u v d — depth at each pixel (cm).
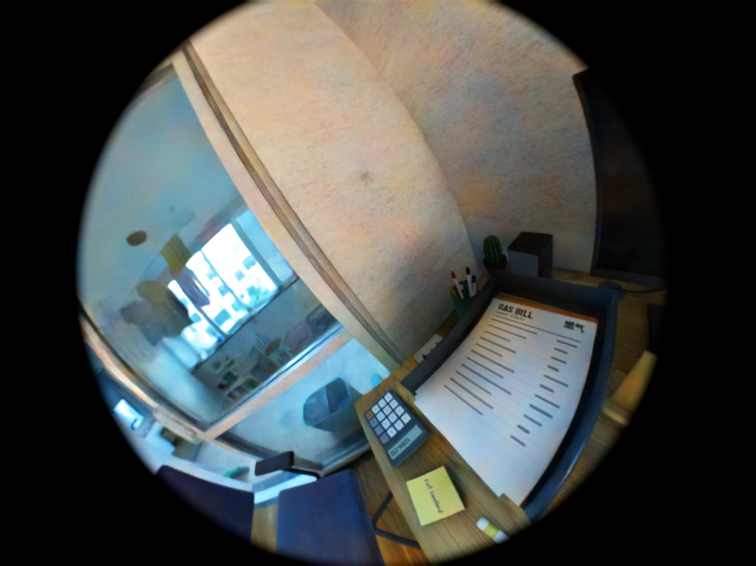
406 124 38.4
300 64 22.1
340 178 34.3
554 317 17.4
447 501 9.3
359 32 20.5
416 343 53.2
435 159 44.6
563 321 15.8
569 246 24.6
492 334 23.9
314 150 30.5
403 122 37.9
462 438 13.6
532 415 10.5
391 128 36.8
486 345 23.1
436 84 25.0
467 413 16.1
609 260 10.3
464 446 12.5
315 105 27.6
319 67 24.3
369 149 35.7
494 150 28.3
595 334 10.6
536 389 12.5
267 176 31.8
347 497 24.1
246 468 64.2
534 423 9.6
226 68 14.3
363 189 37.1
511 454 8.5
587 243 19.8
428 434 19.9
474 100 22.4
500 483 6.5
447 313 57.5
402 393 31.9
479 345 24.0
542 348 15.8
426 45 17.2
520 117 17.9
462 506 7.8
